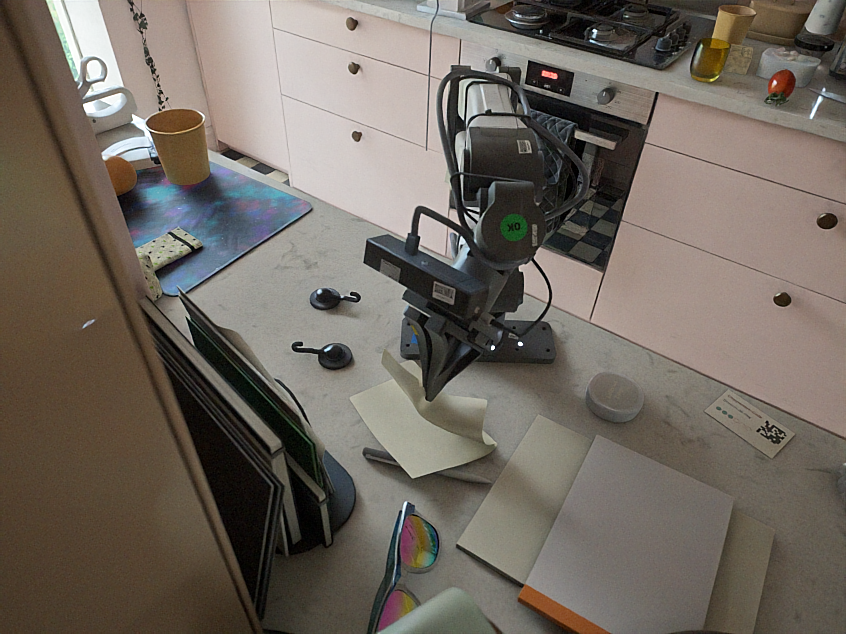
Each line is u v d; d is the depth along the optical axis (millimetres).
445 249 2318
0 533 209
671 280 1809
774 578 576
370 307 844
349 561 575
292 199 1038
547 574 554
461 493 633
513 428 697
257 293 858
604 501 611
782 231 1545
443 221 537
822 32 1571
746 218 1581
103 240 194
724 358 1844
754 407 729
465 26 1765
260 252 929
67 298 192
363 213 2491
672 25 1807
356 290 870
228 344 567
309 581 560
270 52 2429
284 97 2399
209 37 2604
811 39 1654
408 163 2191
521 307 854
